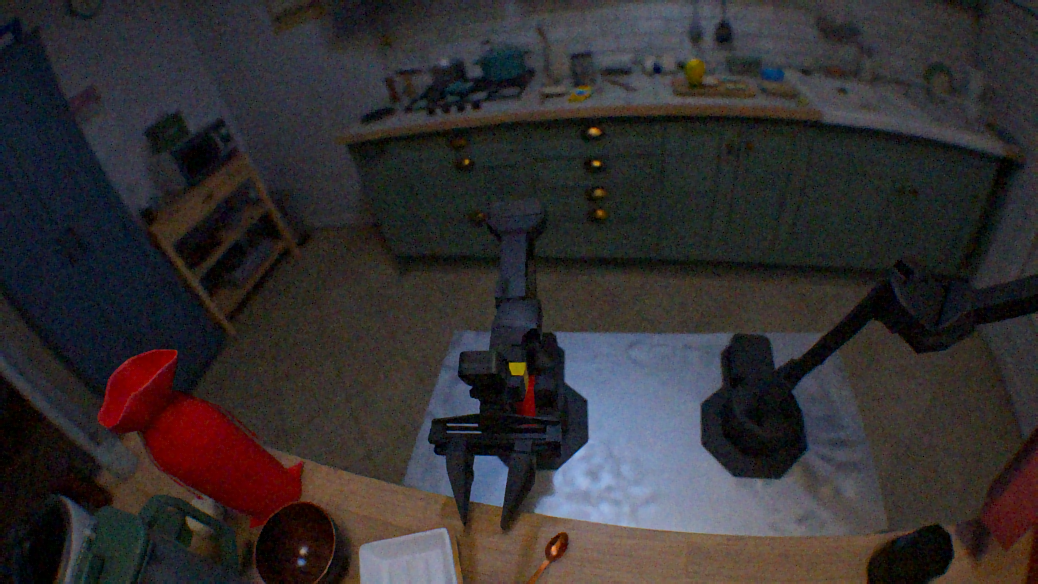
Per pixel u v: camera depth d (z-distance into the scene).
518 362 0.537
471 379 0.430
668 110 1.379
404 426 1.687
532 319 0.566
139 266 1.717
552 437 0.437
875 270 1.627
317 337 2.201
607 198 1.763
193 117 2.292
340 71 2.190
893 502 1.003
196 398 0.424
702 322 1.768
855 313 0.404
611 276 2.099
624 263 2.057
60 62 1.315
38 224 1.172
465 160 1.786
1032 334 0.889
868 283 1.687
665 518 0.623
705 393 0.772
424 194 1.988
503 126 1.640
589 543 0.451
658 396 0.792
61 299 1.318
